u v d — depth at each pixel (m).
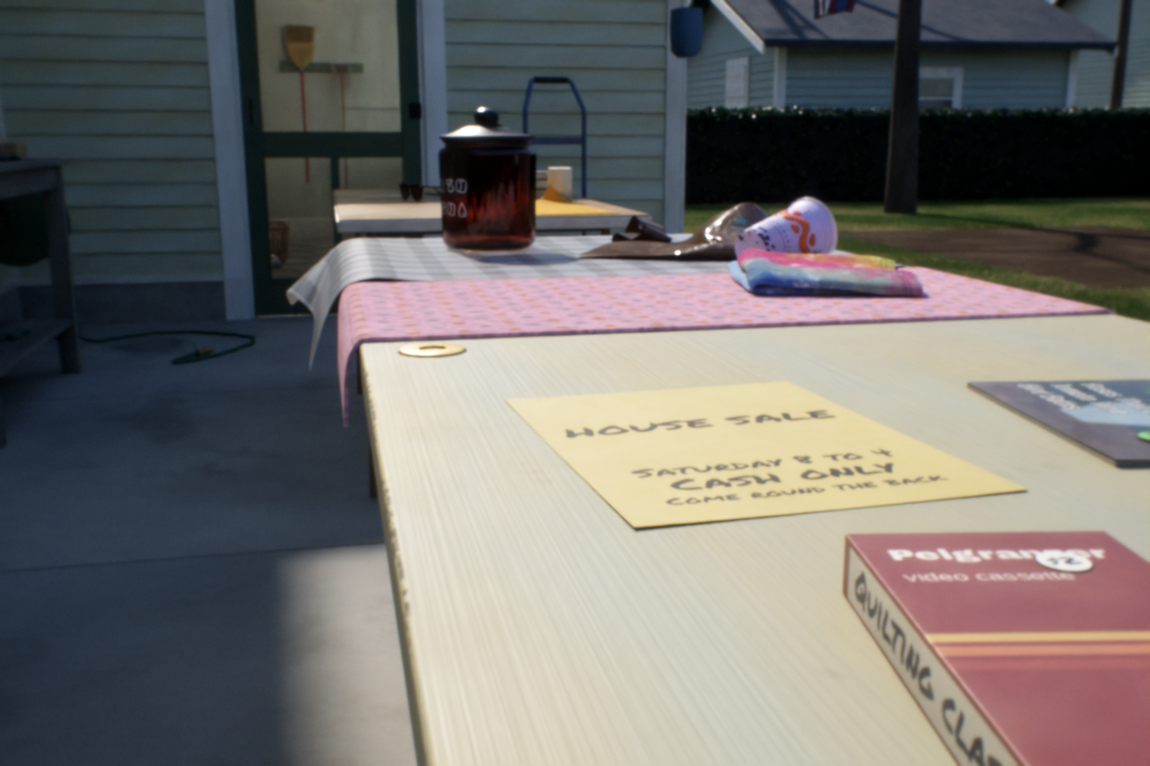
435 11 5.808
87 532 2.770
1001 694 0.328
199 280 5.834
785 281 1.276
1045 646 0.358
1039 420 0.727
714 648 0.416
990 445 0.685
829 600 0.458
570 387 0.843
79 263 5.720
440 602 0.457
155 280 5.790
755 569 0.491
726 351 0.981
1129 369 0.903
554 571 0.489
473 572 0.488
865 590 0.431
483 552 0.511
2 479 3.197
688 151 14.913
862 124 15.329
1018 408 0.759
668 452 0.668
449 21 5.844
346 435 3.649
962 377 0.875
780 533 0.535
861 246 9.239
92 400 4.136
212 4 5.589
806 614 0.445
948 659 0.349
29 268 5.676
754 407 0.777
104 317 5.785
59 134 5.583
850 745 0.350
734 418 0.747
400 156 5.939
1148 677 0.338
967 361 0.936
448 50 5.870
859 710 0.371
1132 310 6.104
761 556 0.506
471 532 0.537
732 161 15.064
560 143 5.793
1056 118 15.848
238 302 5.901
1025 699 0.325
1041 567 0.423
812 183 15.358
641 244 1.839
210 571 2.521
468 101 5.942
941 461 0.649
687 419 0.745
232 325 5.743
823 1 3.990
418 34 5.832
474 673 0.397
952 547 0.443
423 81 5.885
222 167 5.754
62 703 1.944
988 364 0.924
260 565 2.554
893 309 1.183
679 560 0.501
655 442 0.690
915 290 1.262
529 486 0.607
